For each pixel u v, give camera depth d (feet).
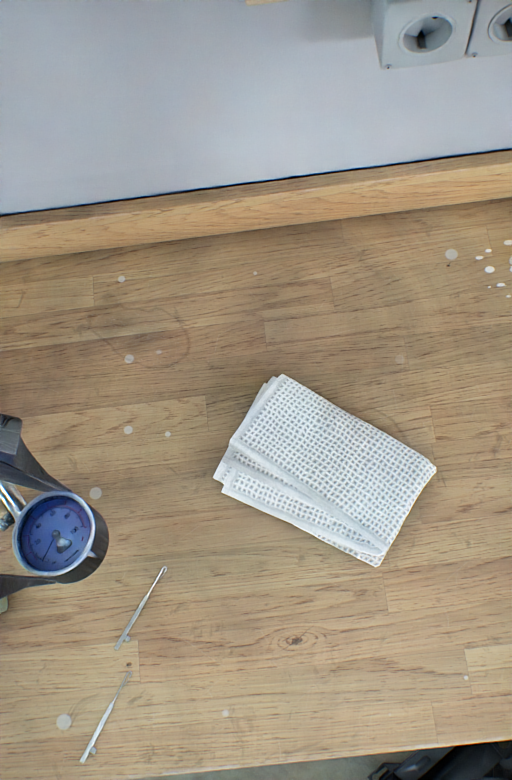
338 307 3.130
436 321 3.081
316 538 2.850
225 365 3.088
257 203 3.092
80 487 2.974
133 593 2.836
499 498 2.847
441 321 3.080
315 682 2.696
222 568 2.841
